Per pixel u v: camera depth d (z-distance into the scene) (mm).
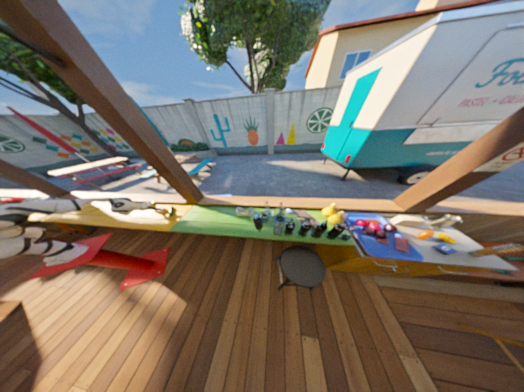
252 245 1647
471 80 1438
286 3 3122
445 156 2228
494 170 596
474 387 731
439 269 796
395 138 2036
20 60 2838
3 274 1525
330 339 916
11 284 1414
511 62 1312
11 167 1232
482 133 1869
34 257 1710
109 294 1263
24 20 385
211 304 1139
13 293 1330
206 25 3467
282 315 1044
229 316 1061
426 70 1412
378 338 905
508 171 2920
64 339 1007
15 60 2789
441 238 770
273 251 1553
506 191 2280
